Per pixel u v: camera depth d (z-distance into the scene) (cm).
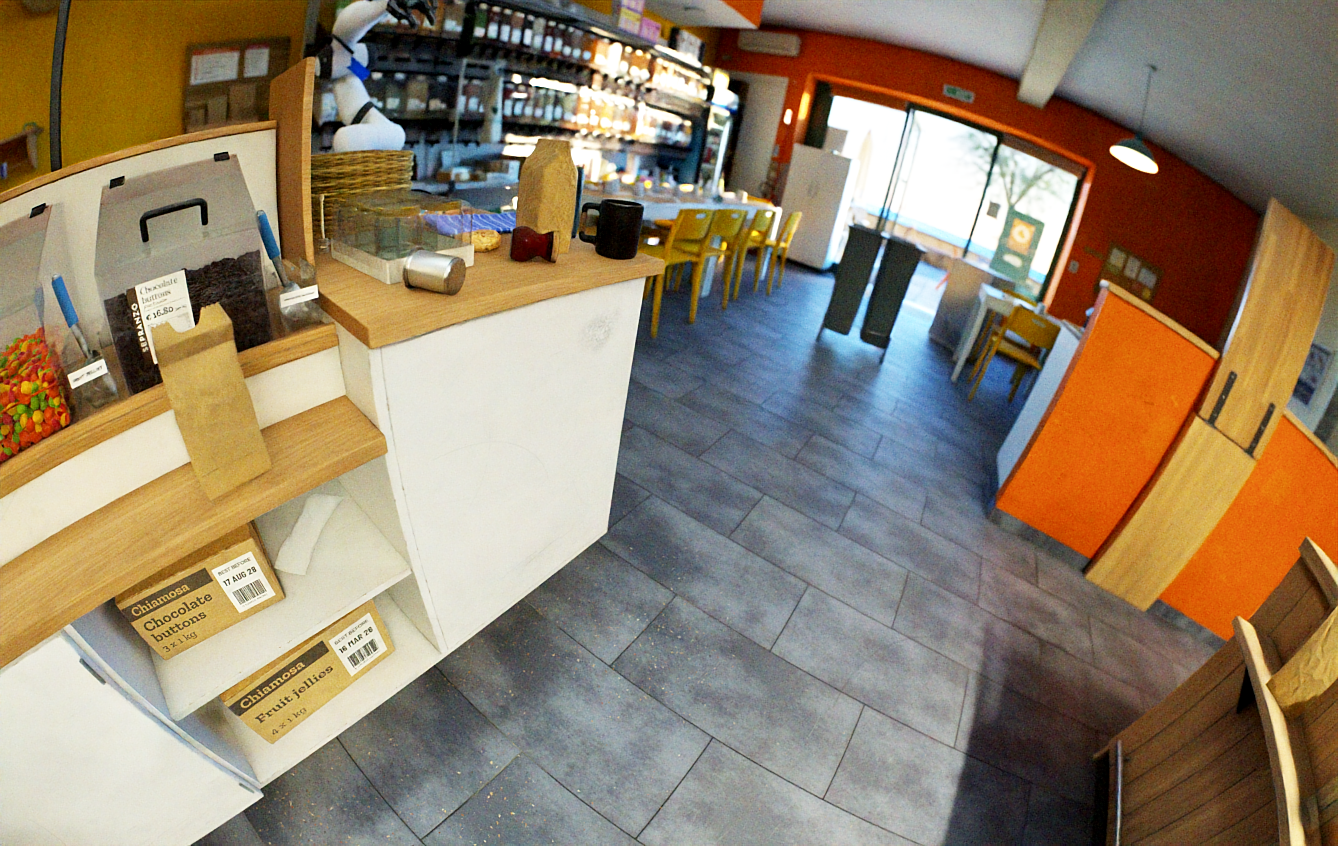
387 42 184.5
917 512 175.4
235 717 57.8
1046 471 155.9
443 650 86.8
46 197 21.4
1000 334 266.1
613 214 79.9
